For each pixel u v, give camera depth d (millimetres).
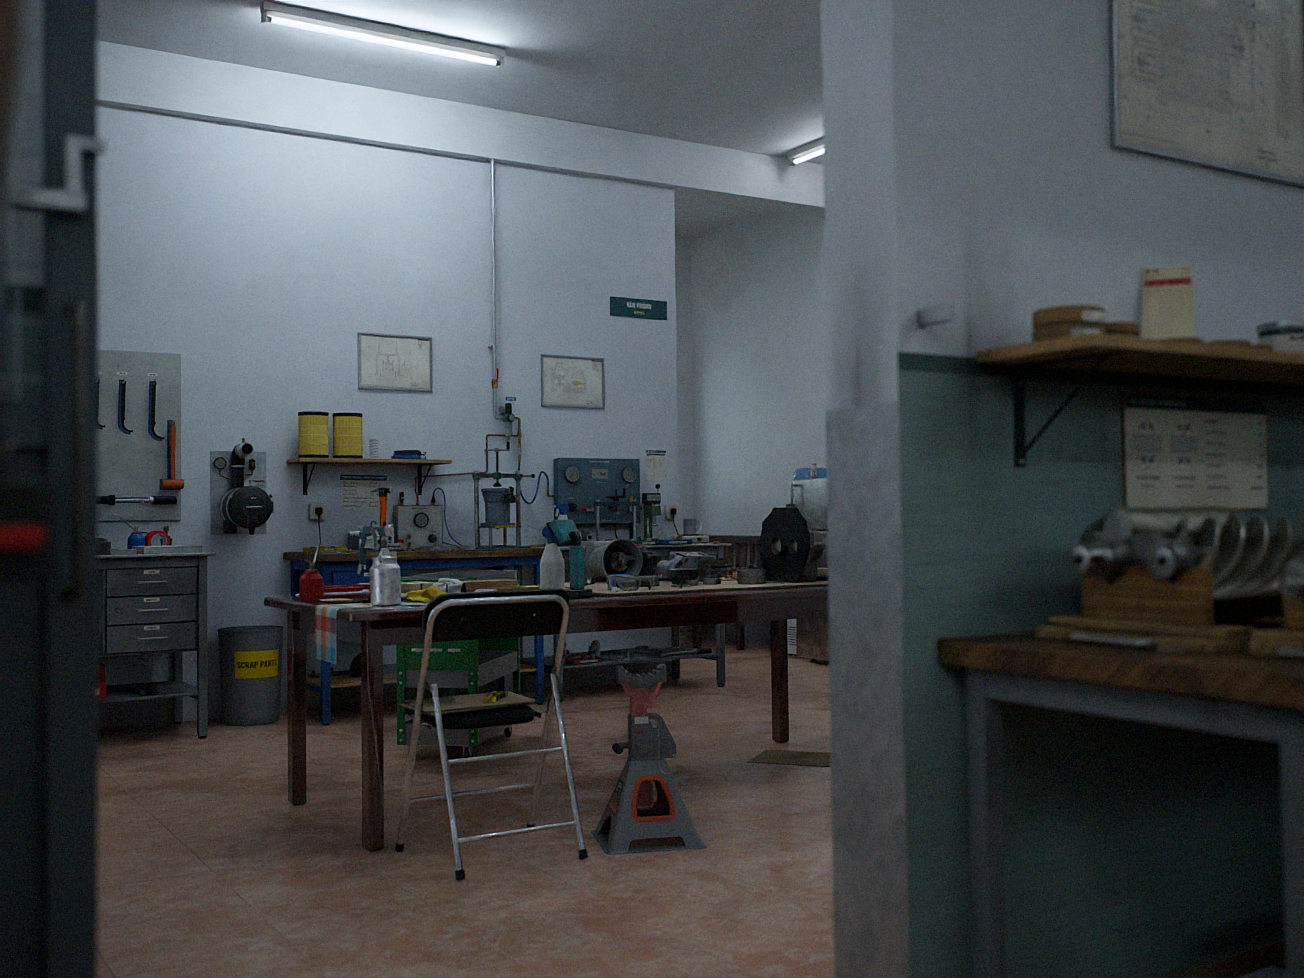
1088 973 2261
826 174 2225
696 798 4729
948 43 2153
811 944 3104
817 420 9889
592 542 7400
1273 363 2223
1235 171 2539
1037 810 2208
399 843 4007
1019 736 2190
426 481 7467
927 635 2088
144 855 4019
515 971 2944
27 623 1370
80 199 1370
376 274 7348
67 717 1372
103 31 6433
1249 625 2195
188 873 3806
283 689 6999
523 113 7795
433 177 7549
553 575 4588
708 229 11002
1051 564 2245
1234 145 2549
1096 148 2340
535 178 7900
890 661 2078
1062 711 2248
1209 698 1714
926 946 2065
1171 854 2388
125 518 6585
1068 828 2246
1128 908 2321
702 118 7941
